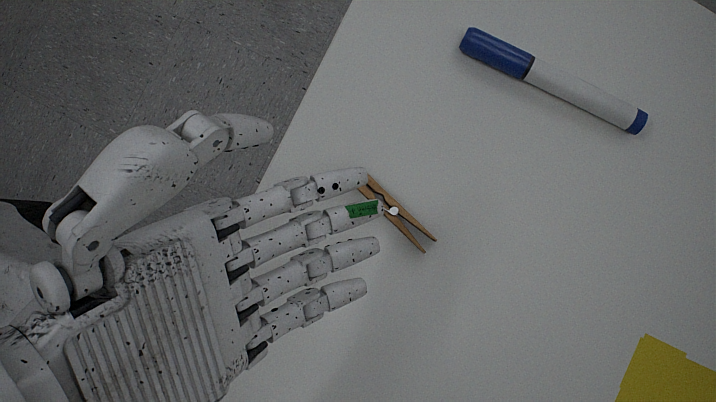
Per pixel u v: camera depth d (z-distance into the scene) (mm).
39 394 142
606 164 351
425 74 355
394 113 353
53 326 157
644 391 338
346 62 355
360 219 269
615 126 353
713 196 350
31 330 154
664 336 341
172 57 1100
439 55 356
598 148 352
